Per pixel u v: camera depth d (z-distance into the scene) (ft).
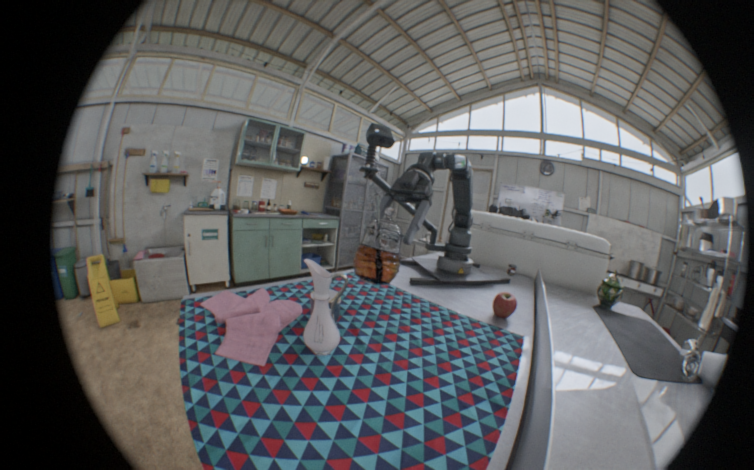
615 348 0.903
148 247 3.633
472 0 4.086
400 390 0.747
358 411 0.601
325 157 9.330
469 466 0.374
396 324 1.308
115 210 2.097
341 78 8.941
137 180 2.803
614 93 4.754
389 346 1.062
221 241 5.325
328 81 8.918
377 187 11.330
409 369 0.893
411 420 0.589
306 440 0.416
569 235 2.669
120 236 2.426
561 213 8.562
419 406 0.664
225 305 0.995
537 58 6.792
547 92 8.965
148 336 1.999
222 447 0.240
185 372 0.418
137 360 1.237
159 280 3.325
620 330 1.141
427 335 1.220
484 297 1.985
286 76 6.570
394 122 14.438
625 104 4.641
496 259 3.487
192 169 4.757
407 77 9.499
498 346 1.131
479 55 7.499
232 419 0.365
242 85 6.470
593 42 3.069
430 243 2.583
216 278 5.297
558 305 1.867
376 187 11.089
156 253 3.866
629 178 5.849
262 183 7.441
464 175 1.961
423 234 14.180
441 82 10.000
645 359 0.612
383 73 9.102
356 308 1.435
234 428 0.336
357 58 7.611
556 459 0.299
